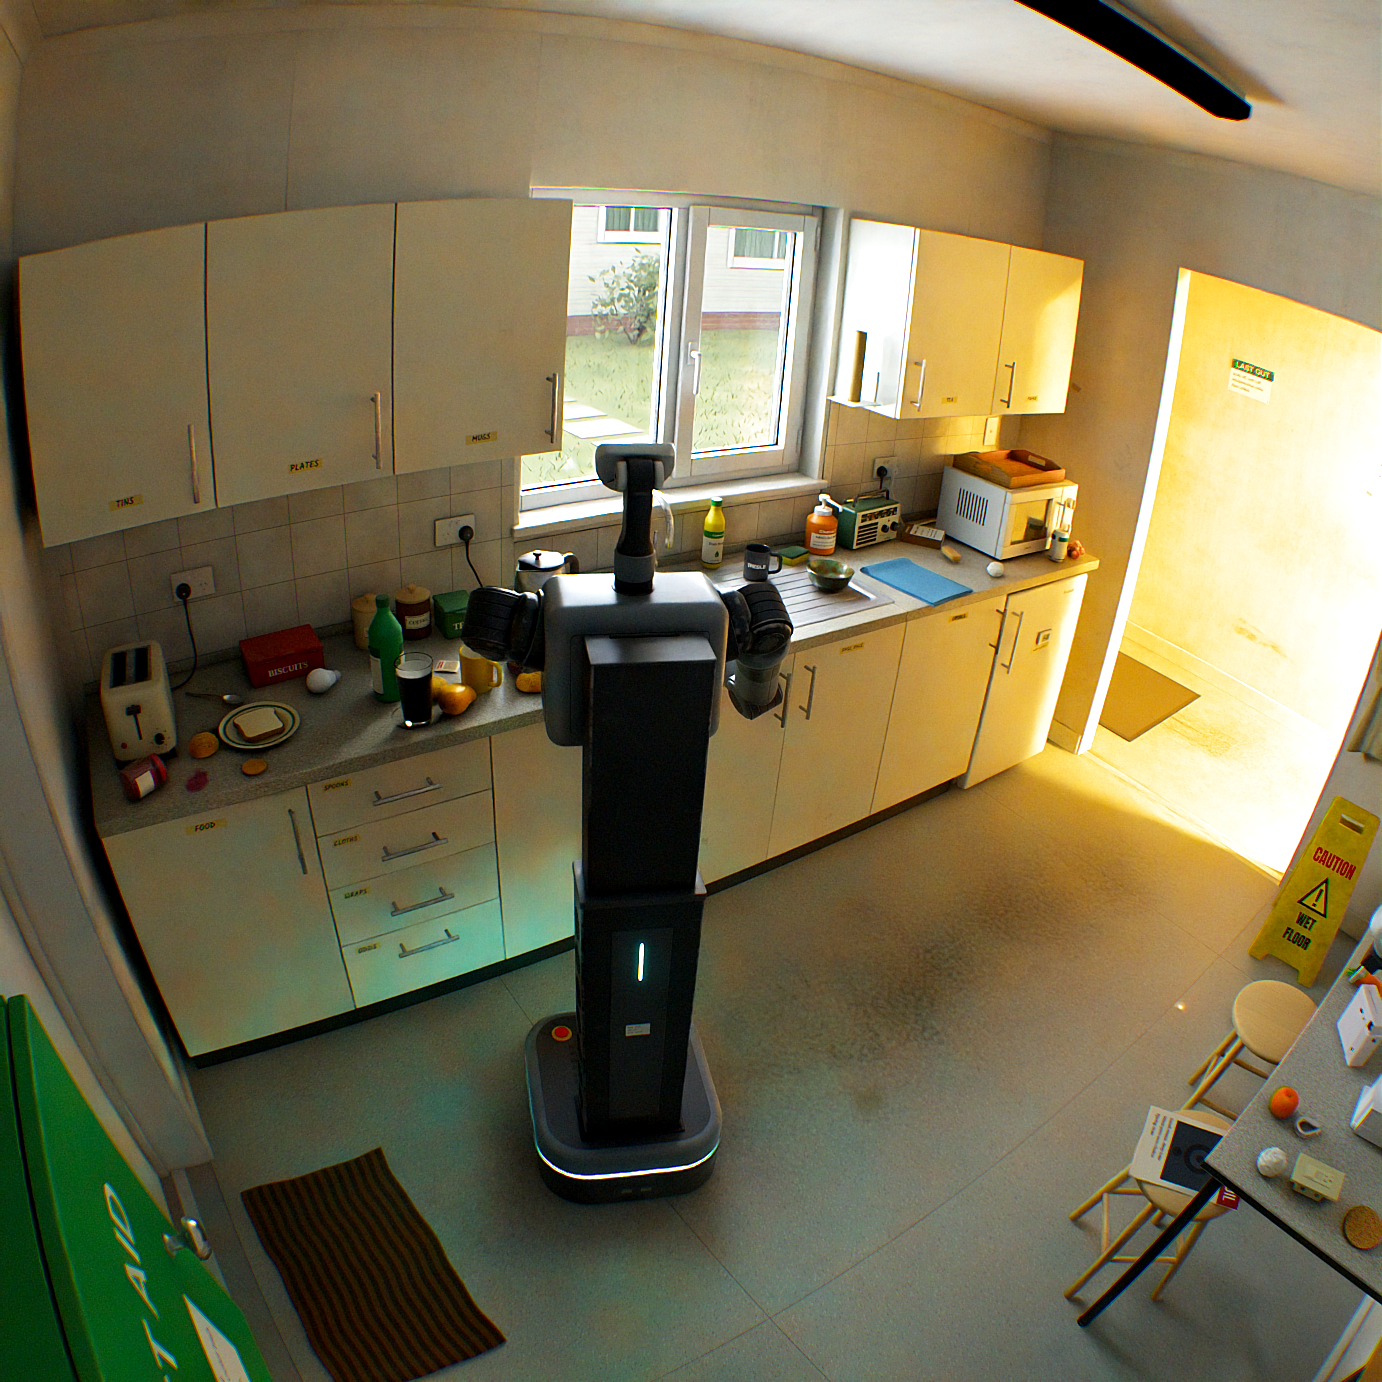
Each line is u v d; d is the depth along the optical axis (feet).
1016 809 11.382
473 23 6.121
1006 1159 6.745
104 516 5.405
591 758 4.616
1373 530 11.560
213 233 5.047
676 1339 5.257
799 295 9.550
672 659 4.468
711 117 7.761
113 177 5.119
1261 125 5.793
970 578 10.096
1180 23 3.879
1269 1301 4.940
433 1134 6.740
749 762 8.858
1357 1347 3.873
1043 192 10.650
